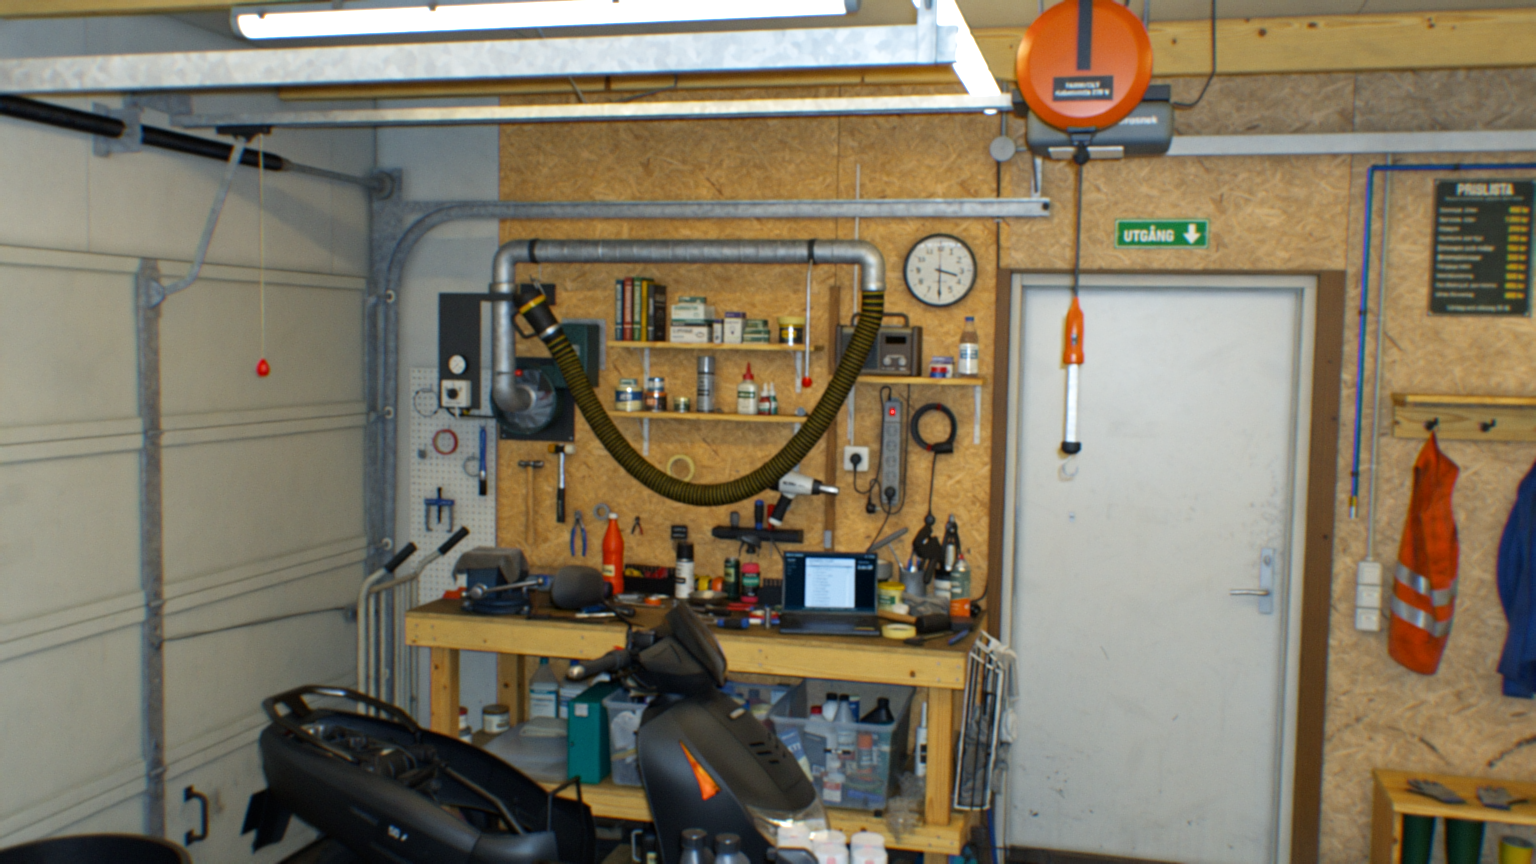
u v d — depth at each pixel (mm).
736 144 4863
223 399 4330
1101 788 4820
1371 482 4401
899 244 4743
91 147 3791
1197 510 4680
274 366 4584
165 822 4140
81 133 3753
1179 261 4518
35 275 3572
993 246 4664
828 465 4839
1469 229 4295
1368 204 4316
